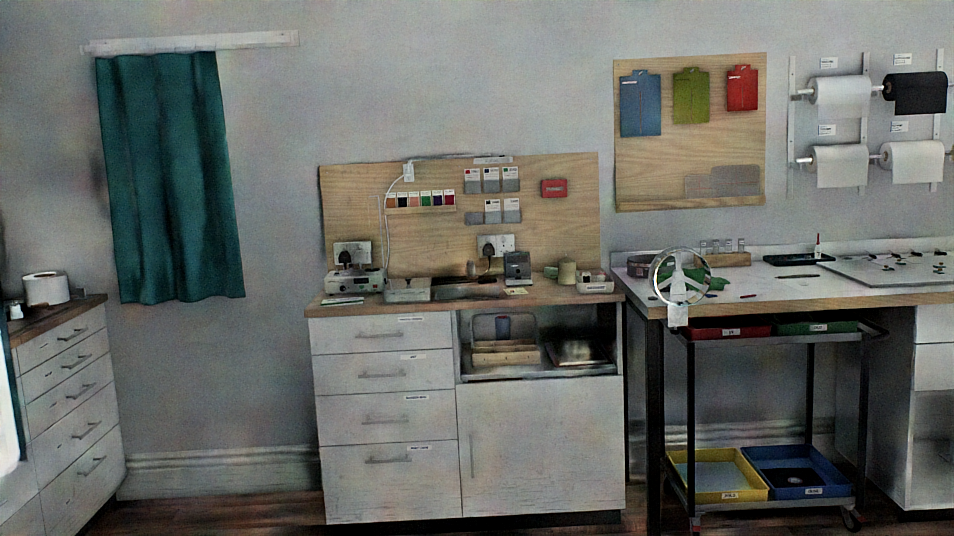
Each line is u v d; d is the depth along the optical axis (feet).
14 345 8.551
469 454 9.579
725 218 10.766
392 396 9.436
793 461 10.602
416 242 10.636
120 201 10.365
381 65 10.348
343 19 10.240
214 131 10.053
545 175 10.500
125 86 9.893
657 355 8.843
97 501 10.332
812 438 11.280
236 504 11.011
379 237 10.617
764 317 9.494
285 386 11.105
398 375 9.240
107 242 10.712
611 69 10.396
